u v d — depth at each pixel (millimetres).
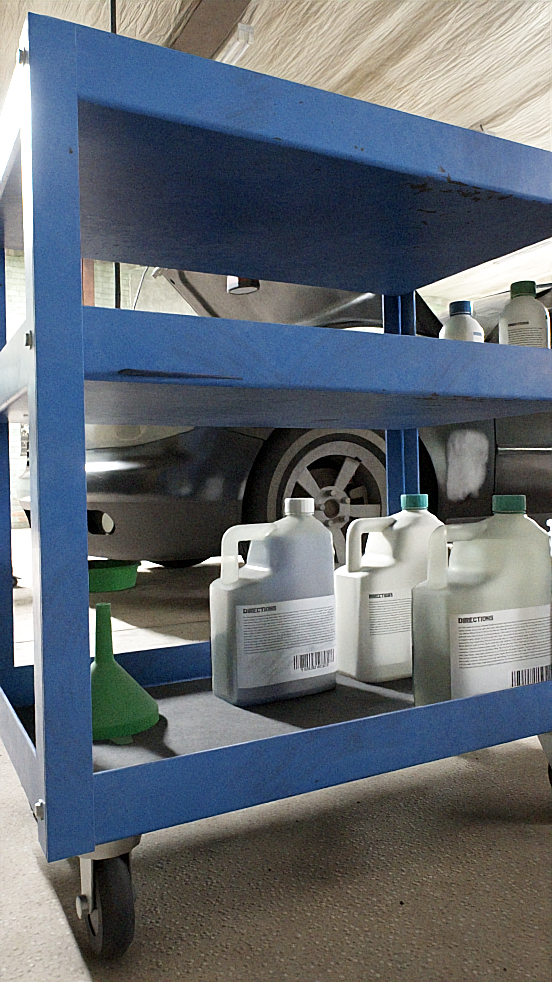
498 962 677
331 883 817
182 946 711
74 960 694
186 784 688
